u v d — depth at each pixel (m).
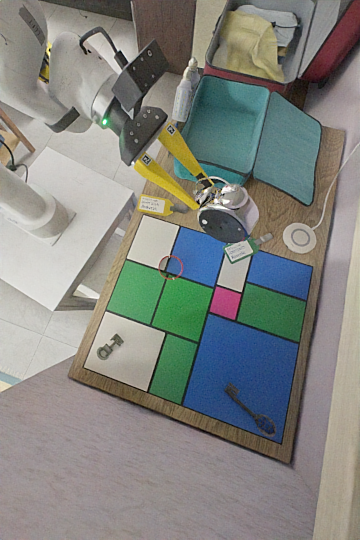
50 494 0.227
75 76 0.282
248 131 0.632
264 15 1.058
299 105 1.031
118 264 0.543
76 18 1.804
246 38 1.013
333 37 0.715
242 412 0.459
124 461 0.306
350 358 0.115
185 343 0.494
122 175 1.430
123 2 1.681
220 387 0.471
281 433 0.449
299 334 0.496
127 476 0.282
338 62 0.778
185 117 0.615
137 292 0.524
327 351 0.454
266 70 1.039
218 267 0.537
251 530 0.266
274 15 1.056
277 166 0.539
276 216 0.569
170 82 1.621
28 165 1.458
